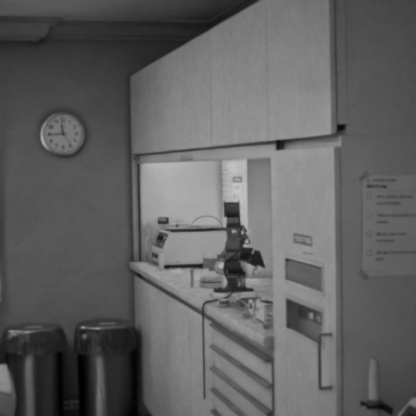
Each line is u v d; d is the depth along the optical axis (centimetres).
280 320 348.7
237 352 403.5
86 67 642.3
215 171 659.3
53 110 638.6
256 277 542.3
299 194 325.1
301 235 324.1
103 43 644.1
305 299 322.0
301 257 324.8
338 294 295.4
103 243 649.2
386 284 298.6
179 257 604.8
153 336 589.8
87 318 648.7
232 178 568.1
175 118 510.3
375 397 287.4
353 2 292.8
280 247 346.6
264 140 358.9
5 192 633.8
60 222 642.4
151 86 573.6
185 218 656.0
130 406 623.2
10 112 632.6
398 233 298.6
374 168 296.3
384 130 296.5
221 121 418.6
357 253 296.1
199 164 656.7
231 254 474.7
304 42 313.4
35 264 639.9
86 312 648.4
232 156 414.5
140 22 640.4
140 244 650.3
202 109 451.5
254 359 379.3
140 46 649.6
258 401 375.6
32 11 595.4
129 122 649.9
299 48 318.3
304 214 320.8
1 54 629.9
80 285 646.9
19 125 634.2
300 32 316.9
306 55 312.0
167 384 551.4
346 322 296.2
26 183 636.6
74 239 644.8
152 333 592.7
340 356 296.3
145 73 591.5
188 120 480.6
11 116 632.8
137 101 621.7
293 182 330.7
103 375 612.1
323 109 298.6
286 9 329.9
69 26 633.2
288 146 349.0
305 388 324.1
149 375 607.1
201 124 454.3
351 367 297.1
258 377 372.9
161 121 547.1
